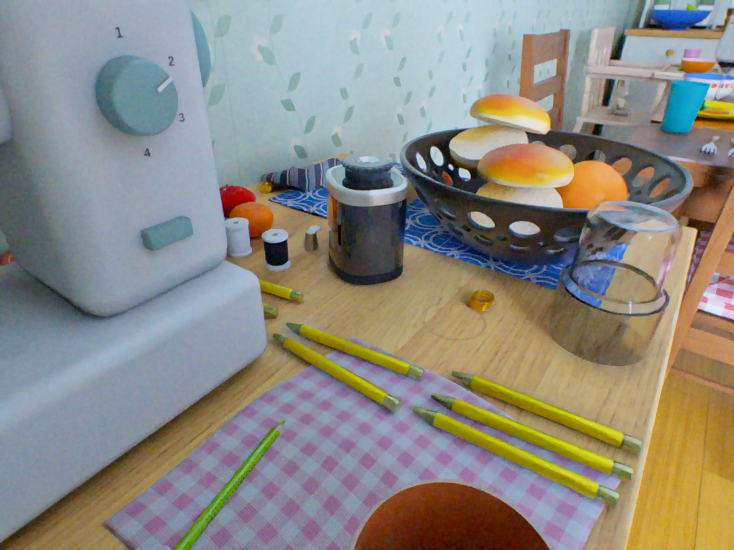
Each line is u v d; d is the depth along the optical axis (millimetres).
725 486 1105
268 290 460
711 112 1121
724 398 1353
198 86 281
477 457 299
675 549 976
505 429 310
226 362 334
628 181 556
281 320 427
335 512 266
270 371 368
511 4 1400
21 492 238
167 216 287
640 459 299
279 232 501
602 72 1937
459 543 215
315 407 334
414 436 313
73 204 243
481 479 285
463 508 201
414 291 471
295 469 290
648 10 2655
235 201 611
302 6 744
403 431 317
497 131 607
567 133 623
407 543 215
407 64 1040
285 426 319
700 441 1219
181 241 301
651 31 2456
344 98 898
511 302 455
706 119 1120
